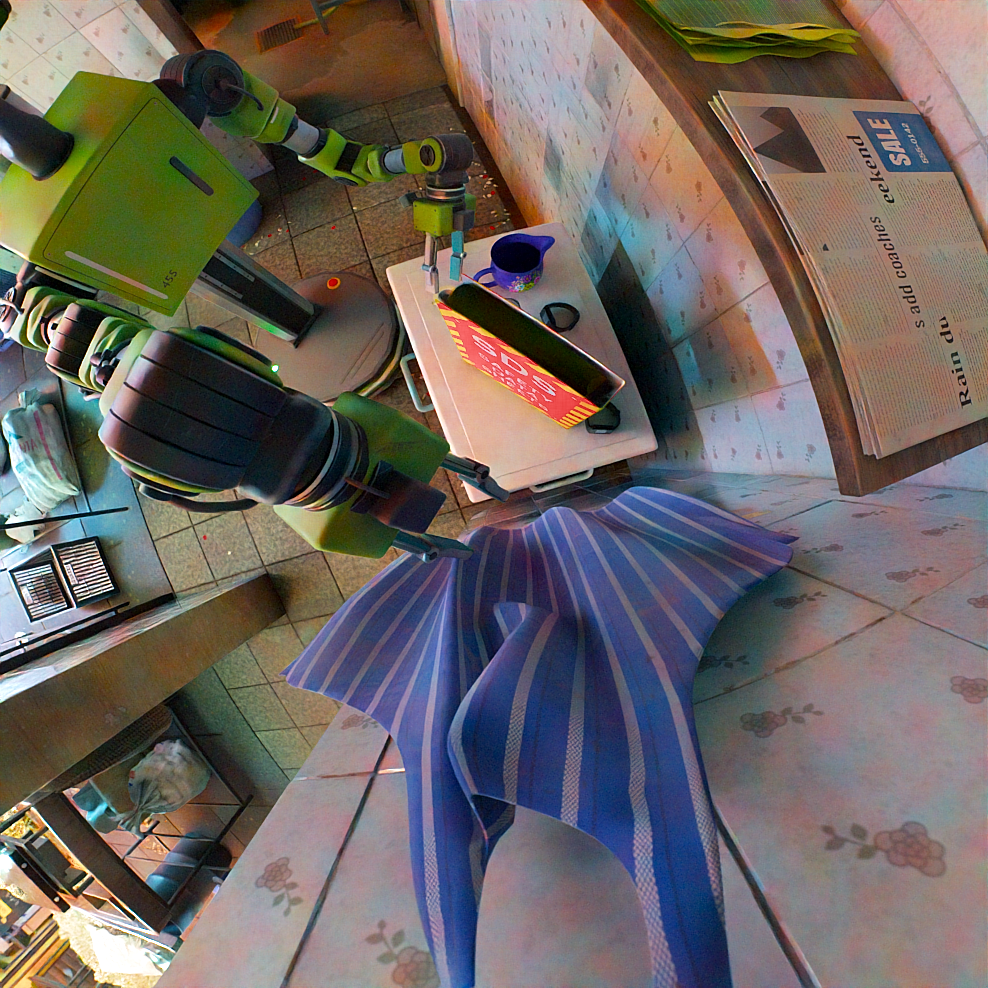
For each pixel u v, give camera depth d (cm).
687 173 44.9
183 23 75.9
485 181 136.6
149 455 11.8
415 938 8.3
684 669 16.6
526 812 13.6
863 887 6.0
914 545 22.4
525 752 12.7
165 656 91.6
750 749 13.2
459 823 11.1
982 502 22.8
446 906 7.8
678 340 74.9
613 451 79.3
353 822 14.8
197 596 140.6
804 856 7.7
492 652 26.7
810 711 13.7
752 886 7.6
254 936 8.4
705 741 14.7
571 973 6.4
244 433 14.5
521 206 133.9
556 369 48.1
